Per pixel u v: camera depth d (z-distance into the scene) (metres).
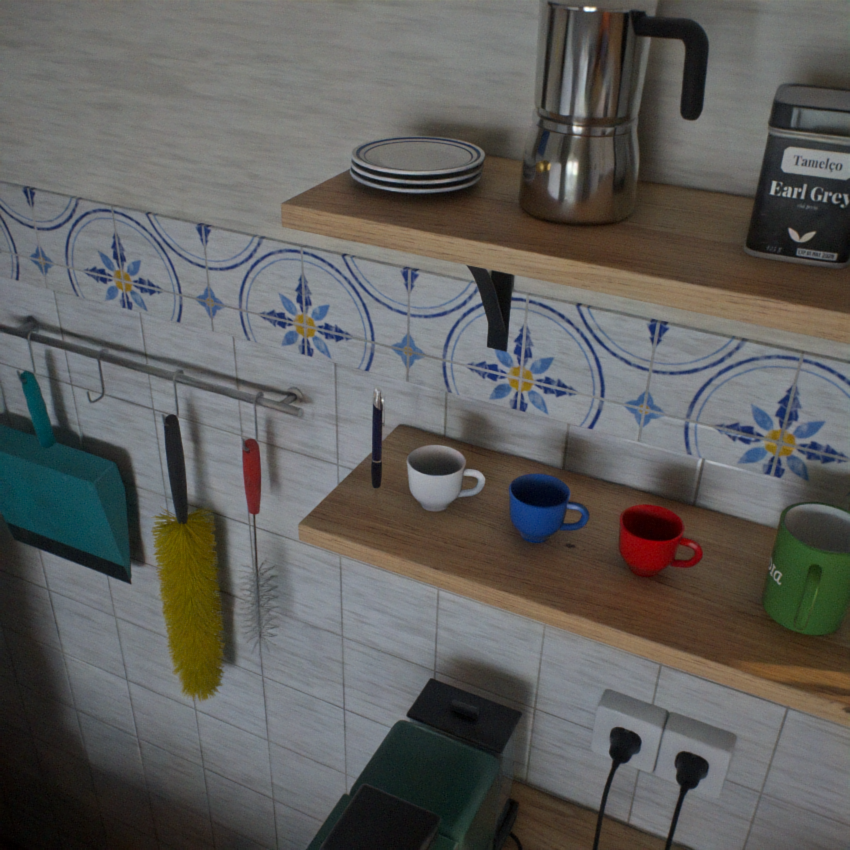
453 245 0.778
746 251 0.762
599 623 0.896
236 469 1.358
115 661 1.732
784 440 0.980
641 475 1.075
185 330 1.277
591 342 1.023
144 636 1.654
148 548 1.533
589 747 1.309
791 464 0.989
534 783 1.392
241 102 1.084
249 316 1.214
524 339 1.057
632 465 1.074
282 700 1.566
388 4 0.957
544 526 0.967
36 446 1.436
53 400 1.465
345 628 1.415
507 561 0.968
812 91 0.737
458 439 1.163
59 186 1.263
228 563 1.463
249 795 1.744
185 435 1.372
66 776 2.025
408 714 1.221
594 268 0.734
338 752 1.565
